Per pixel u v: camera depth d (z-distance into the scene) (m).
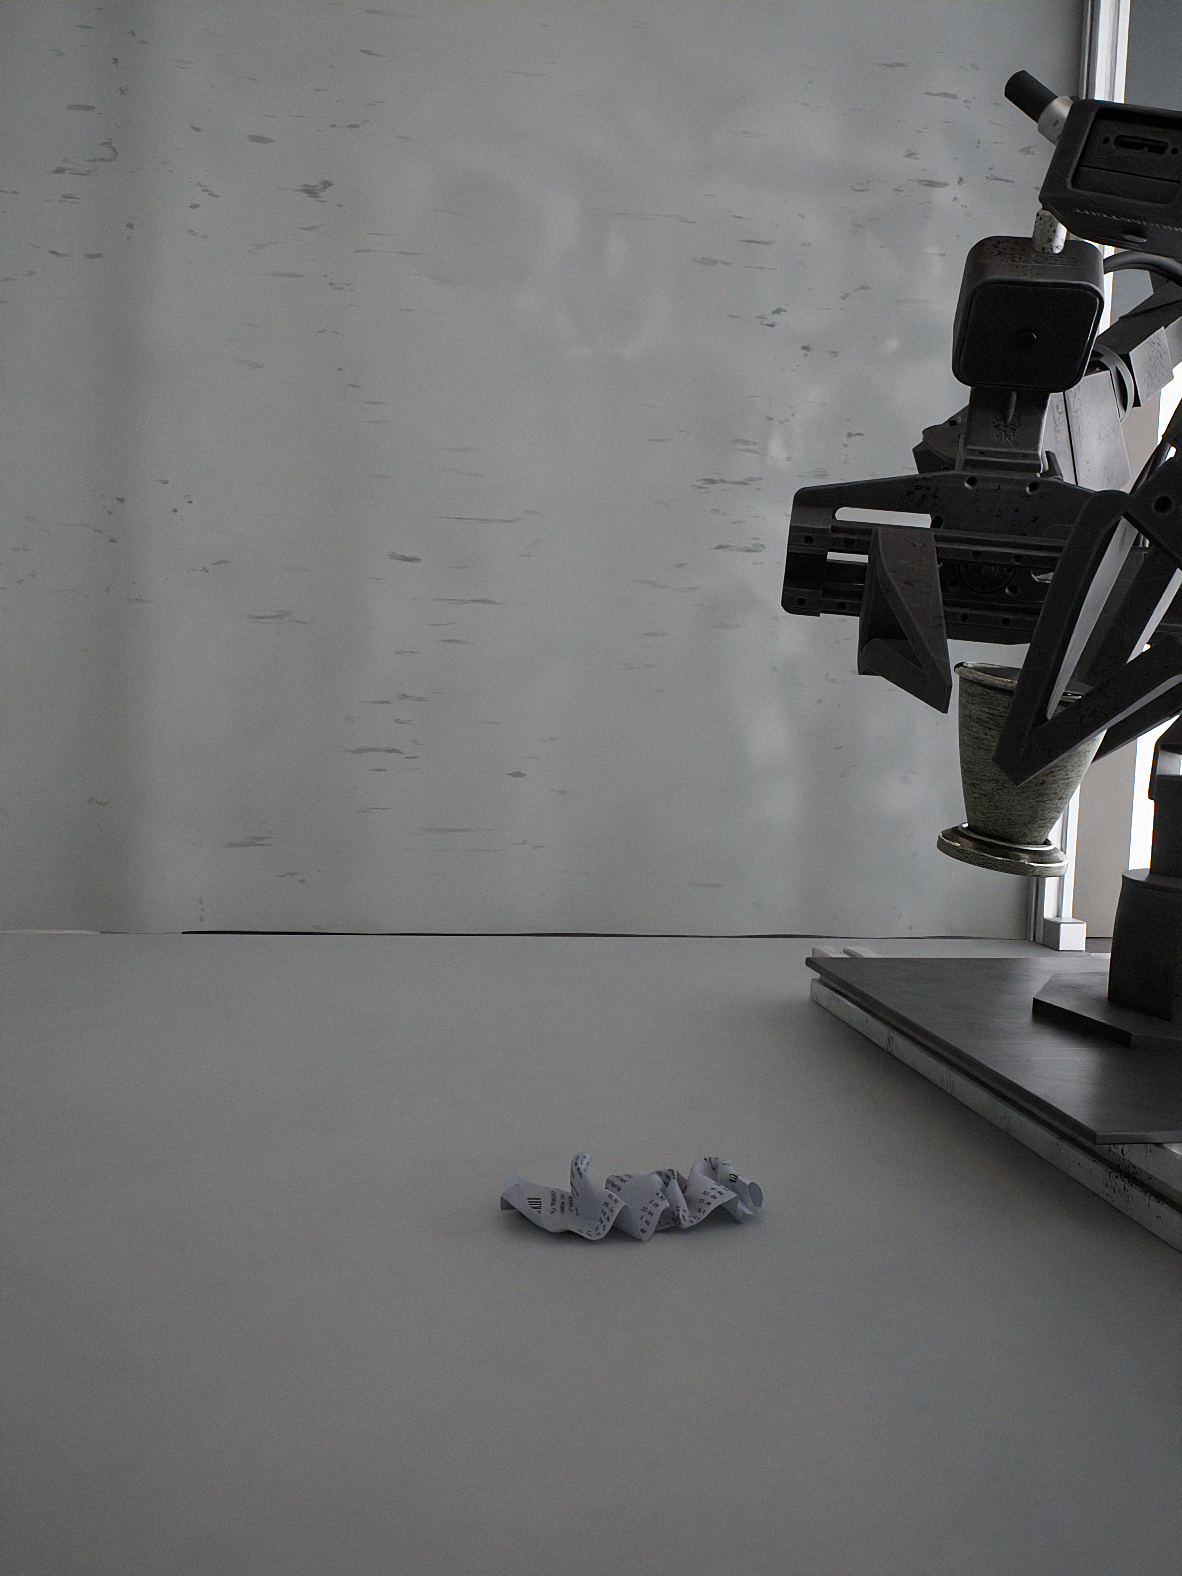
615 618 1.281
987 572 0.534
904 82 1.282
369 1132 0.710
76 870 1.218
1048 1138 0.701
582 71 1.235
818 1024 0.978
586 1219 0.598
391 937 1.243
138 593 1.199
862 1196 0.646
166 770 1.215
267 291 1.207
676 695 1.292
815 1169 0.680
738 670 1.298
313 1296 0.521
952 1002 0.847
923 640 0.457
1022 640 0.549
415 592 1.244
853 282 1.293
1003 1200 0.648
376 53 1.202
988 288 0.490
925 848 1.345
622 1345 0.491
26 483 1.183
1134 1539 0.389
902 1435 0.439
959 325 0.505
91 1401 0.440
